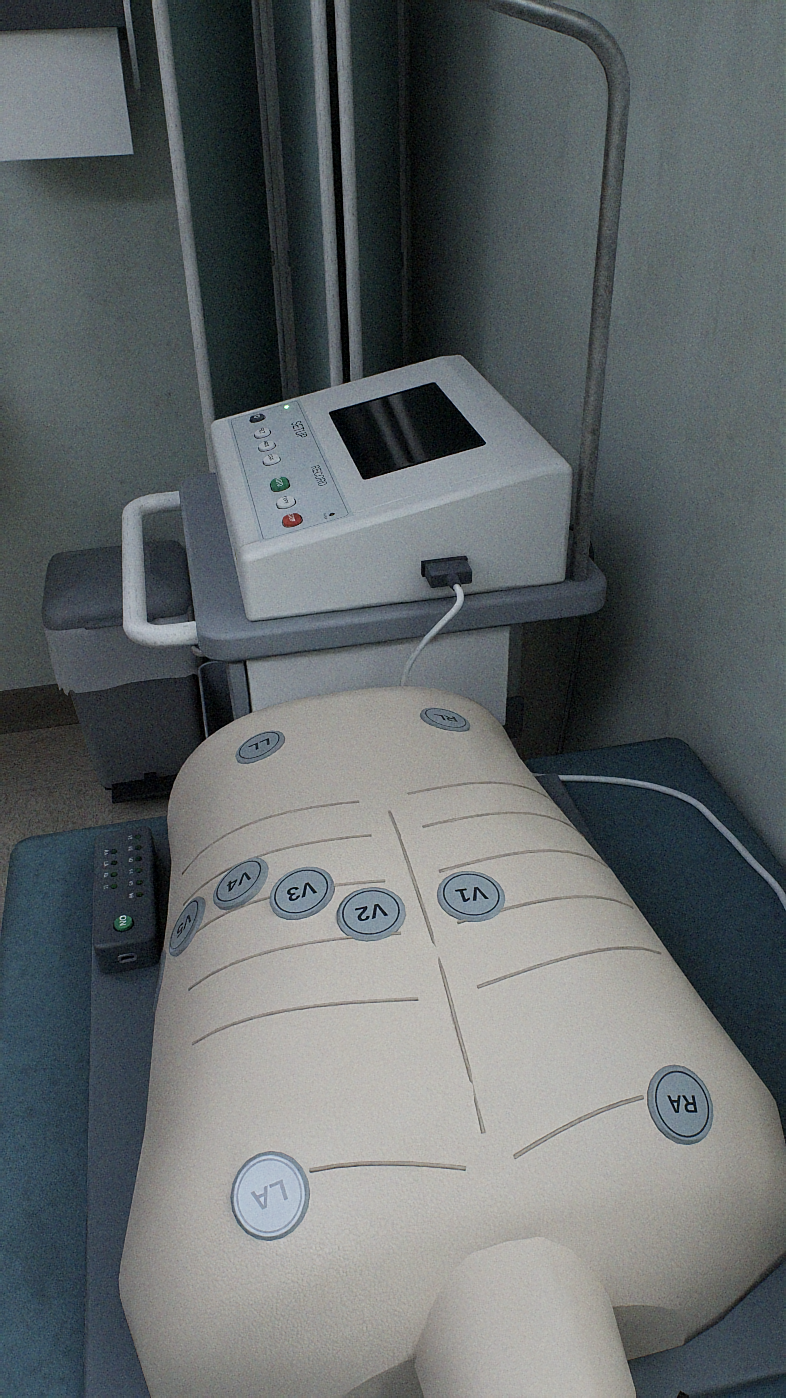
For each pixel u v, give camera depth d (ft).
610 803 3.063
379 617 3.062
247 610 3.010
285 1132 1.644
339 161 5.962
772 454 2.776
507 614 3.150
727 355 2.928
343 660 3.148
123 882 2.619
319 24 4.115
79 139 5.198
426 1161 1.619
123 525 3.691
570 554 3.368
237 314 5.447
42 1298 1.913
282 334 6.245
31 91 5.041
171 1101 1.791
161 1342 1.614
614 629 4.021
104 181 5.753
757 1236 1.759
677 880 2.792
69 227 5.840
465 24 4.737
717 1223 1.696
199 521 3.635
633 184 3.340
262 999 1.803
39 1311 1.893
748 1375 1.743
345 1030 1.736
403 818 2.121
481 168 4.806
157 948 2.501
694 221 3.000
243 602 3.081
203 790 2.484
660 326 3.298
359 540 2.959
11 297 5.969
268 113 5.750
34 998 2.498
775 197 2.596
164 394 6.464
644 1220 1.643
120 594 6.104
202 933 2.015
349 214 4.512
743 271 2.787
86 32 4.961
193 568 3.337
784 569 2.797
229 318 5.326
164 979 2.082
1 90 5.012
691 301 3.083
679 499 3.339
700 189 2.941
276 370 6.246
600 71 3.455
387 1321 1.565
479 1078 1.684
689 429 3.208
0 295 5.951
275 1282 1.560
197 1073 1.778
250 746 2.496
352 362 4.878
